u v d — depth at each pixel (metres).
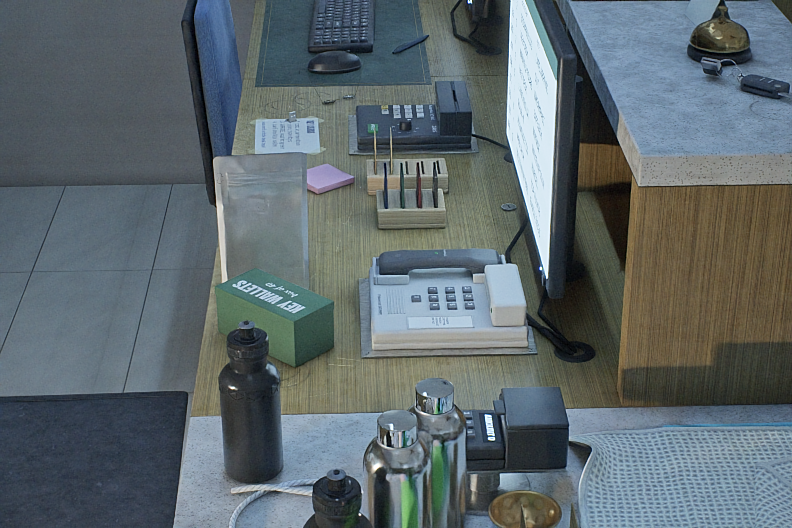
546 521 1.669
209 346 2.069
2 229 4.203
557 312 2.154
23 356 3.576
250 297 2.043
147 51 4.297
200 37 2.991
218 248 2.341
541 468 1.713
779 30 2.198
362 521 1.478
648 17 2.255
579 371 2.007
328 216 2.446
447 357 2.041
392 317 2.074
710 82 2.001
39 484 3.098
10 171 4.442
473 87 2.984
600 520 1.708
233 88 3.271
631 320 1.874
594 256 2.314
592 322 2.127
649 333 1.883
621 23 2.229
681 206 1.809
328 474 1.454
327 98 2.931
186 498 1.753
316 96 2.941
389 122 2.739
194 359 3.561
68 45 4.281
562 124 1.875
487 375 1.999
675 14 2.268
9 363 3.547
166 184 4.478
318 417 1.908
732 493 1.748
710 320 1.878
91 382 3.470
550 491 1.764
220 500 1.749
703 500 1.736
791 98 1.947
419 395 1.546
